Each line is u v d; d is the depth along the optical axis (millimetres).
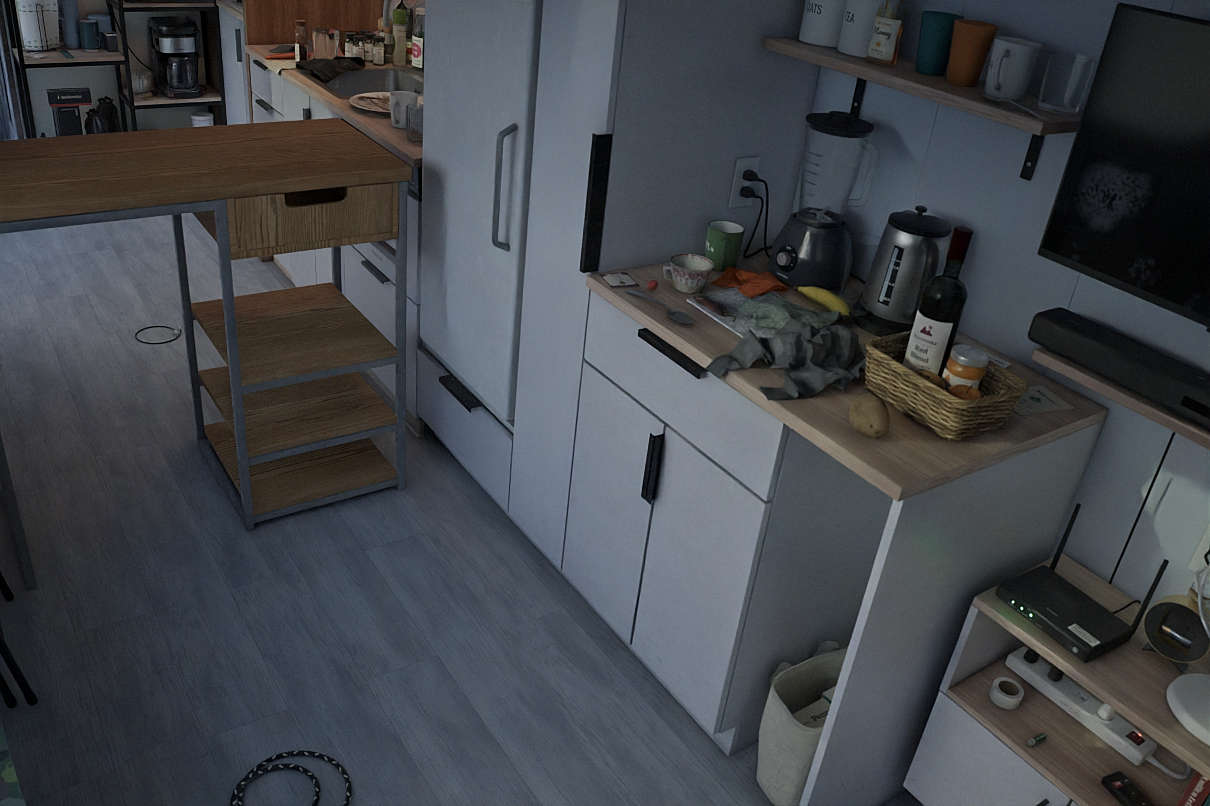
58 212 2061
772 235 2398
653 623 2214
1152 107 1498
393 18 3682
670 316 1962
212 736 2097
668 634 2172
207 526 2709
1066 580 1801
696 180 2178
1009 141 1878
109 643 2295
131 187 2161
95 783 1962
